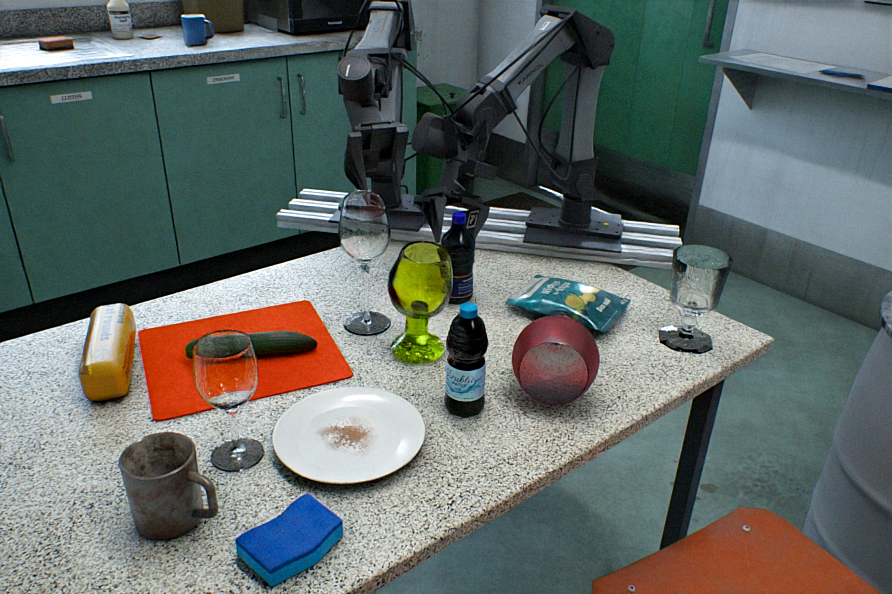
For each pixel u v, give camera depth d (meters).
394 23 1.447
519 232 1.595
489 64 3.992
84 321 1.249
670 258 1.479
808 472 2.074
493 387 1.115
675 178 3.353
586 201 1.520
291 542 0.803
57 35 2.687
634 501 1.954
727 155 3.055
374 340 1.222
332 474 0.920
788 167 2.869
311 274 1.426
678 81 3.205
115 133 2.445
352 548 0.833
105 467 0.938
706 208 3.199
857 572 1.388
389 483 0.927
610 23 3.392
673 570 1.188
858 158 2.659
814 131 2.753
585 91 1.407
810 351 2.639
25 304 2.473
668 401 1.099
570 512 1.912
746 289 3.051
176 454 0.866
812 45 2.673
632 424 1.051
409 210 1.605
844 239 2.779
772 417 2.292
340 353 1.179
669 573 1.182
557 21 1.314
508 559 1.771
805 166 2.816
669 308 1.347
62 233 2.460
